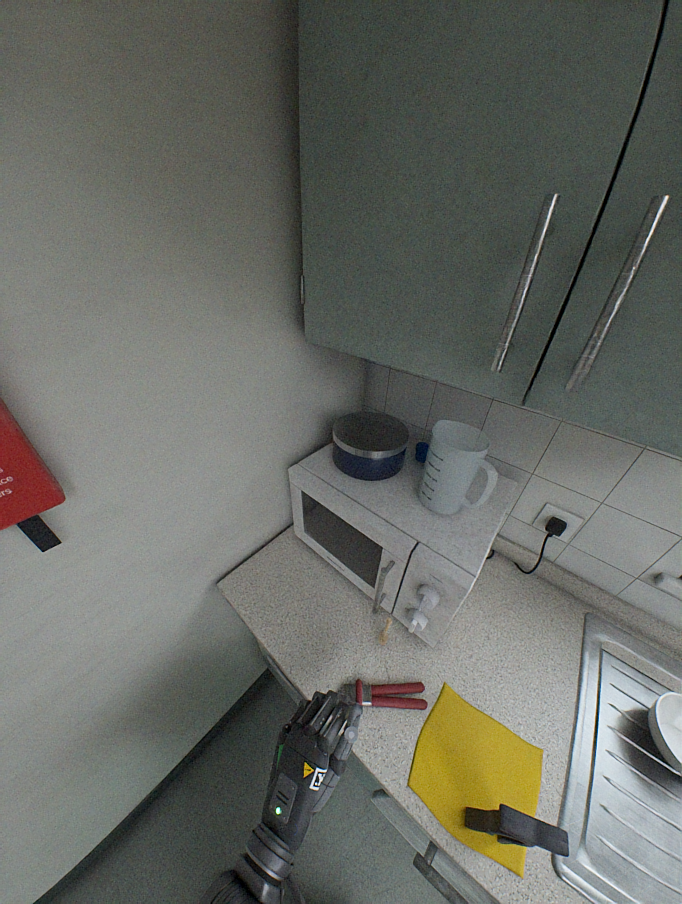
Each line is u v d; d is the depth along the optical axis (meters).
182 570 0.599
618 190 0.202
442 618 0.504
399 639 0.596
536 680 0.536
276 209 0.449
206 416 0.504
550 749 0.447
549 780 0.413
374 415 0.721
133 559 0.496
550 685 0.529
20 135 0.221
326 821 0.865
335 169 0.343
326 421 0.805
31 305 0.280
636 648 0.583
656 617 0.589
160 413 0.438
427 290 0.335
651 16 0.145
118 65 0.247
